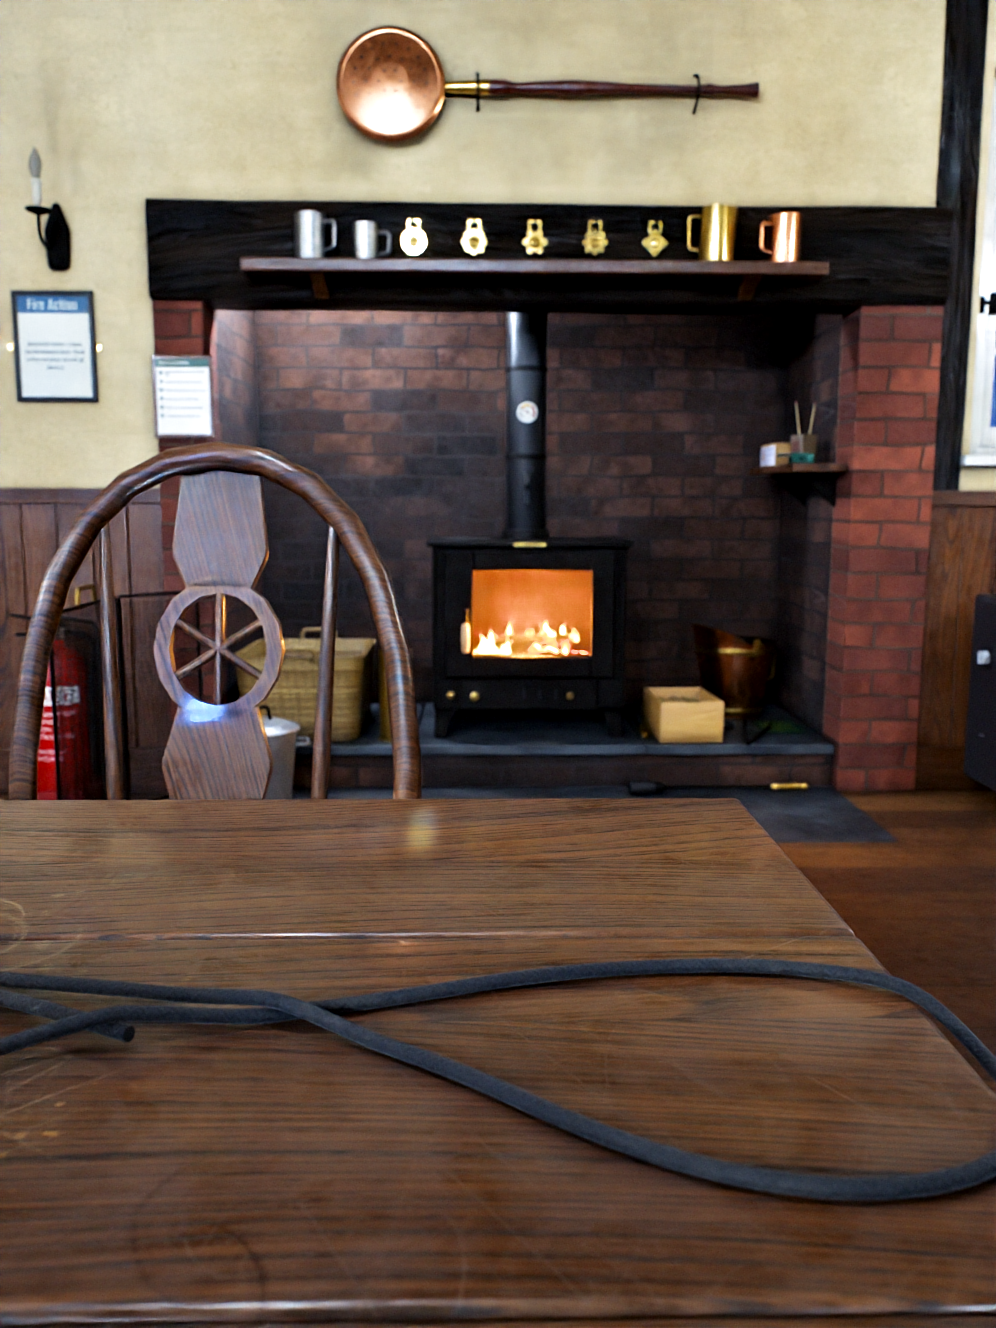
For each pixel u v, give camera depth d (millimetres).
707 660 3784
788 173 3125
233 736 989
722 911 393
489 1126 258
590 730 3602
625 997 325
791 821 3051
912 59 3086
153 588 3262
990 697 3121
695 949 360
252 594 989
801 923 382
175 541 993
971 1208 228
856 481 3243
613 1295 203
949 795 3345
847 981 336
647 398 3943
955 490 3256
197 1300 201
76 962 348
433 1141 252
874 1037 301
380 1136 254
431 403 3930
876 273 3134
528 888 416
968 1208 228
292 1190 234
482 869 437
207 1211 227
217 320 3326
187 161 3086
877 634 3312
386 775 3396
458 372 3916
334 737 3414
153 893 410
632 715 3720
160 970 343
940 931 2285
